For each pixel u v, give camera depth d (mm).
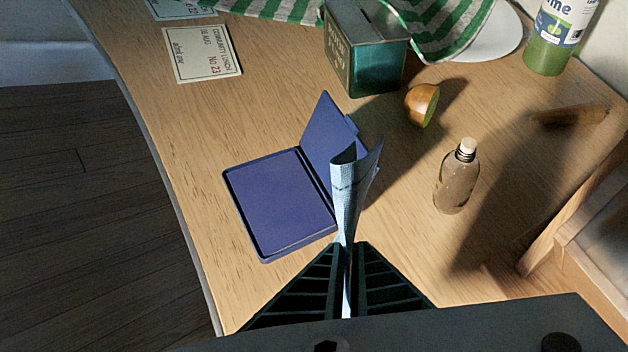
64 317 879
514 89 620
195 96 452
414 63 598
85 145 1101
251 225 360
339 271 120
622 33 686
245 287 334
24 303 892
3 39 1133
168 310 892
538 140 555
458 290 381
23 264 929
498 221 446
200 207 369
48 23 1134
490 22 716
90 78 1229
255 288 335
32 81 1190
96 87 1223
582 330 66
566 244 241
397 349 58
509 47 653
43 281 912
